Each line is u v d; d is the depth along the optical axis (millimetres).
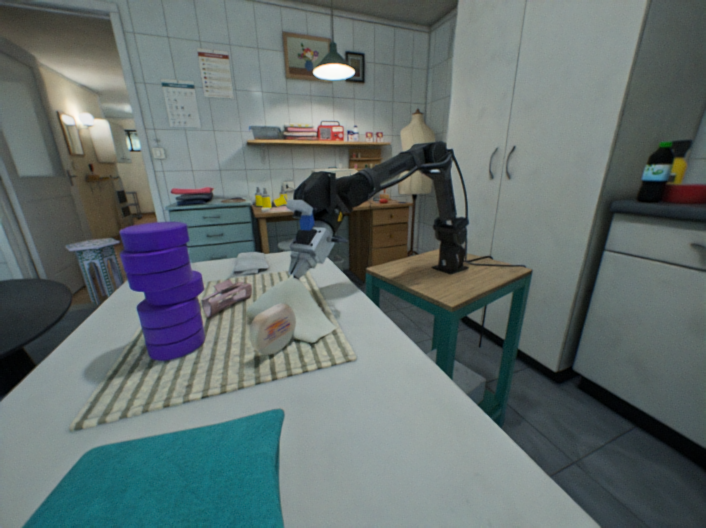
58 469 285
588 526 232
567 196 1149
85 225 2832
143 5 1857
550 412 1199
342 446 303
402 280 849
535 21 1181
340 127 2399
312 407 354
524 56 1243
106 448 237
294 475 275
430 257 1063
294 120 2385
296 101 2350
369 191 610
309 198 540
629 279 1040
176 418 342
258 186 2425
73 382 404
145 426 332
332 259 2804
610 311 1109
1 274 1969
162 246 398
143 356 452
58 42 2729
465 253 965
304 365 424
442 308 710
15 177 1997
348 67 1941
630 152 1042
